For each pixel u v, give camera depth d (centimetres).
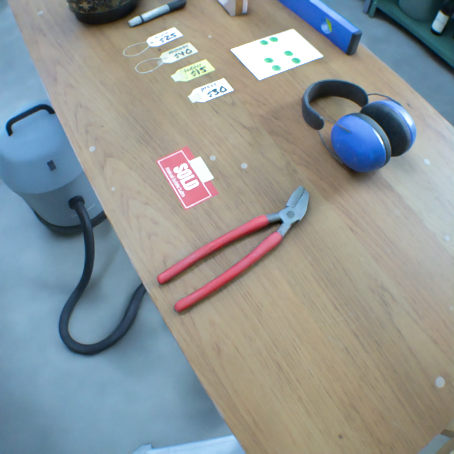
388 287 45.6
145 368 108.5
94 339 112.1
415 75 169.2
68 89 60.8
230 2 67.6
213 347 42.3
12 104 157.4
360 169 50.1
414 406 38.8
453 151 55.9
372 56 65.8
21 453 94.7
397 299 44.9
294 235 48.8
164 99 59.5
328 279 46.1
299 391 40.0
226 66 63.3
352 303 44.7
